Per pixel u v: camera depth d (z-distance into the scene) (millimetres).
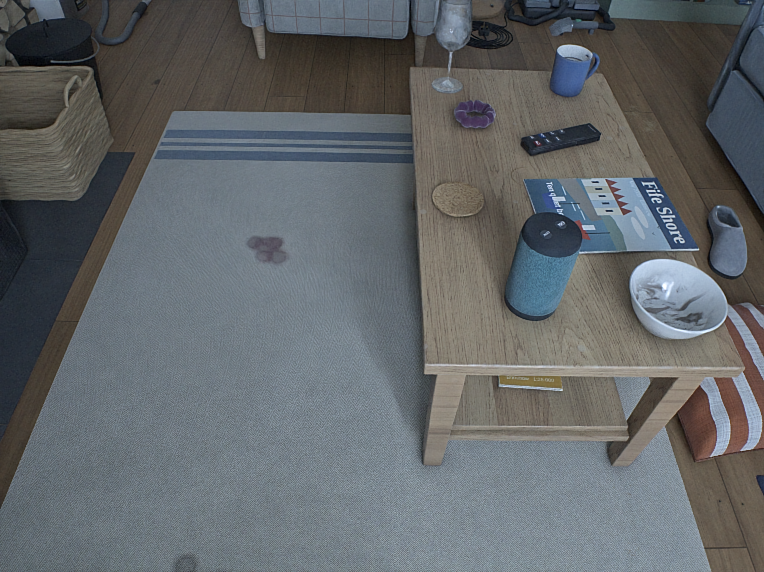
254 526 1108
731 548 1098
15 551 1059
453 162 1194
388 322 1446
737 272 1554
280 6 2099
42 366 1342
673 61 2418
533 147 1201
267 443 1224
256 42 2273
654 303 939
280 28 2164
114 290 1495
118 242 1612
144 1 2620
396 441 1234
